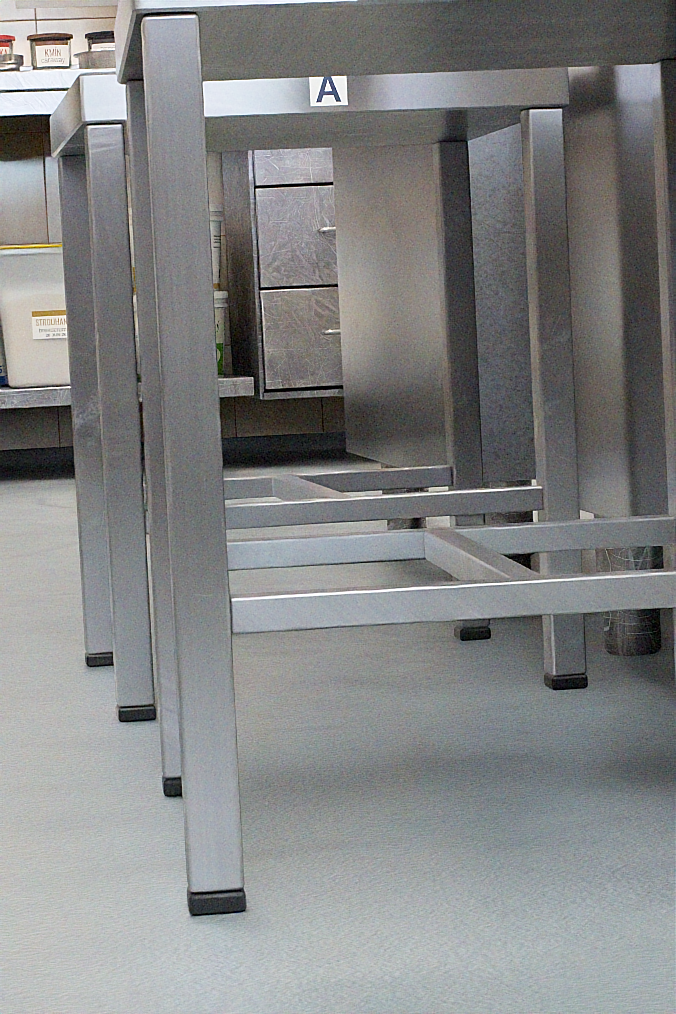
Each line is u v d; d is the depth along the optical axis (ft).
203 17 4.557
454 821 5.311
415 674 7.514
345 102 6.843
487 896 4.615
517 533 5.801
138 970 4.205
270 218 18.272
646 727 6.373
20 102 18.066
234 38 4.915
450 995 3.957
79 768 6.179
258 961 4.226
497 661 7.707
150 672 6.869
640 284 6.580
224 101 6.791
